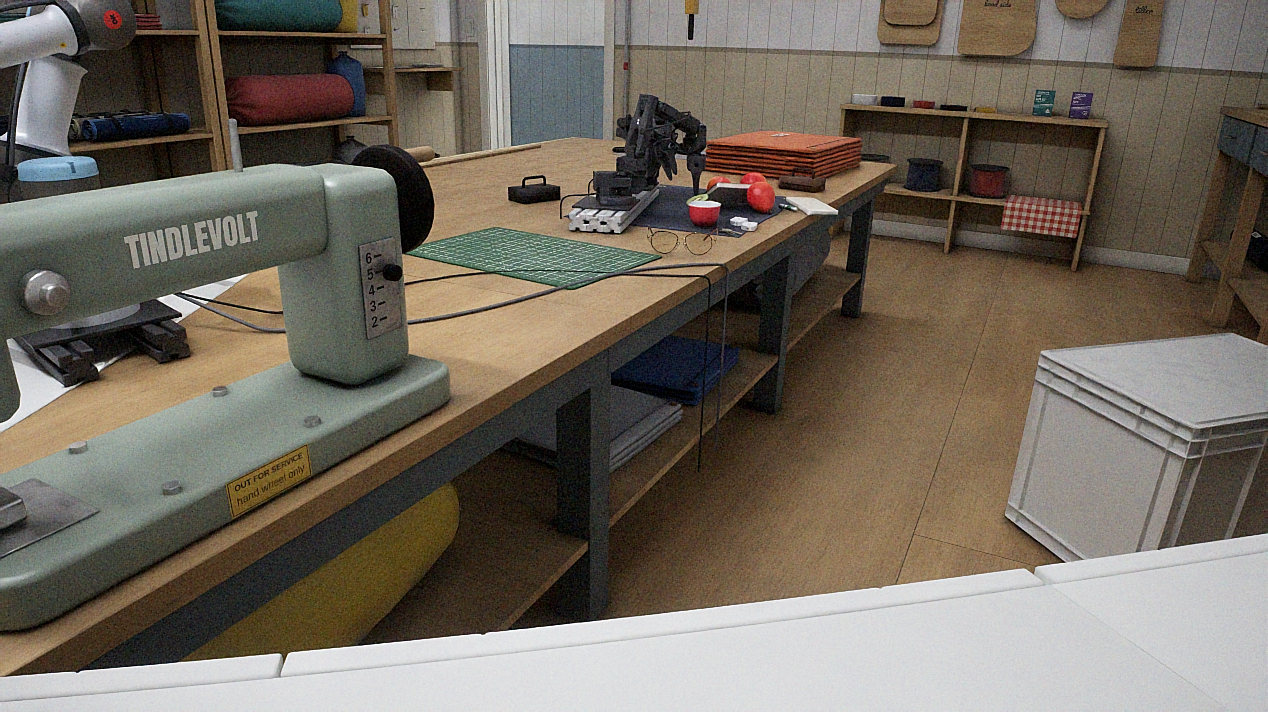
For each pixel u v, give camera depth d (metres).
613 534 1.788
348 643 1.060
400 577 1.145
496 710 0.320
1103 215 4.269
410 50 5.422
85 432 0.837
